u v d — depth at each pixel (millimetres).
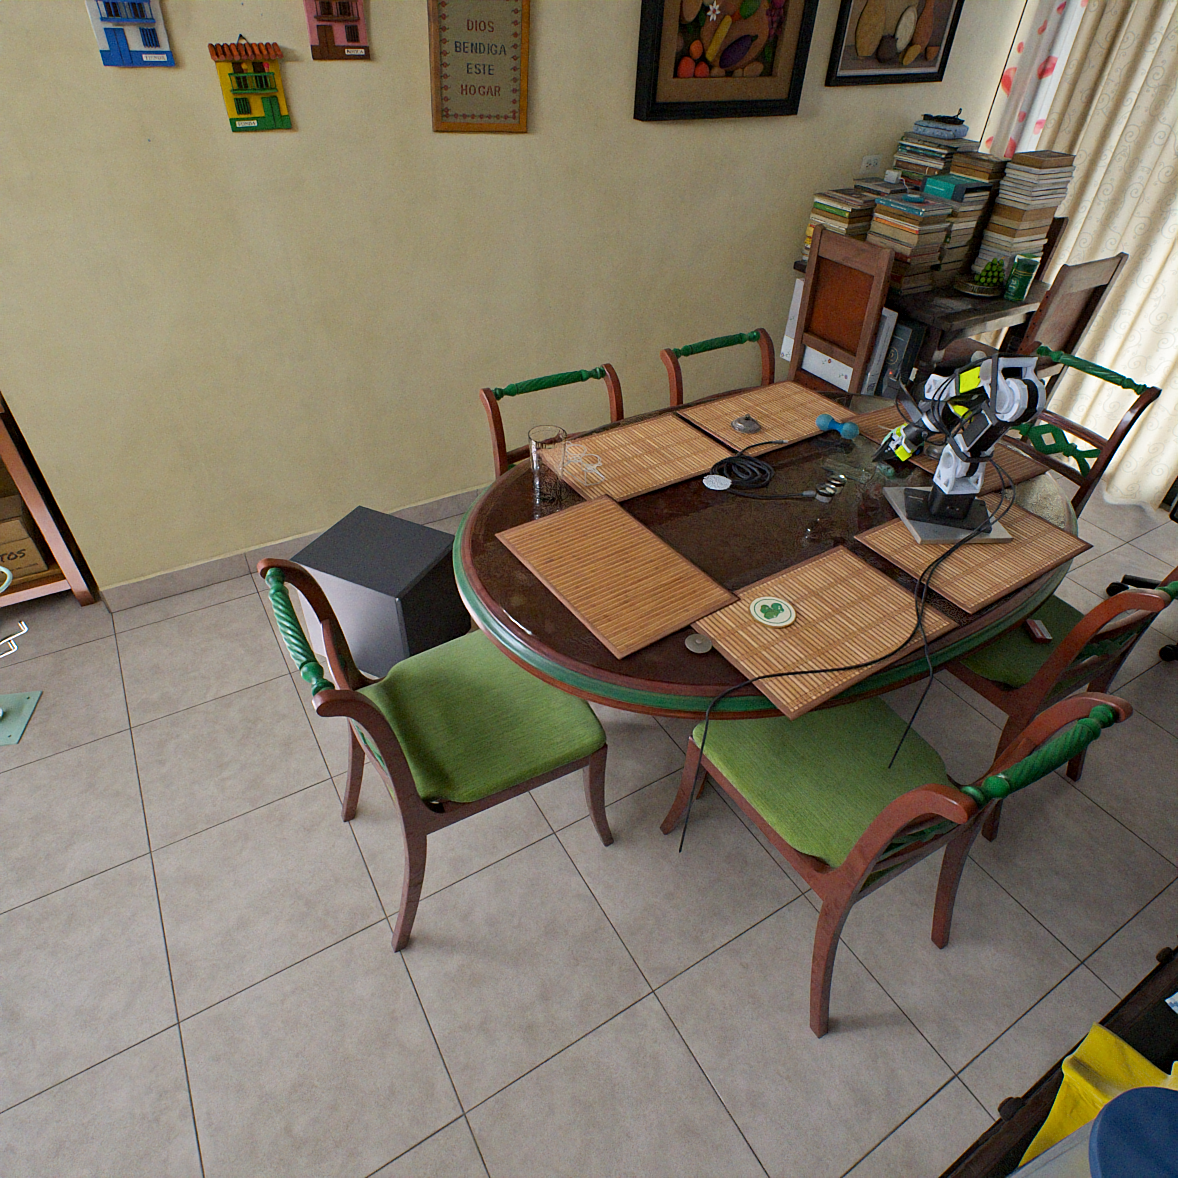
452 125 2156
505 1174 1356
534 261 2549
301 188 2066
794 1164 1383
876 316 2694
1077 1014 1606
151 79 1777
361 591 2040
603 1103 1447
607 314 2825
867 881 1341
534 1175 1357
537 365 2792
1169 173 2756
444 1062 1493
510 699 1622
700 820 1943
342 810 1897
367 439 2602
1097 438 2256
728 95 2524
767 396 2183
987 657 1790
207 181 1946
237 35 1813
